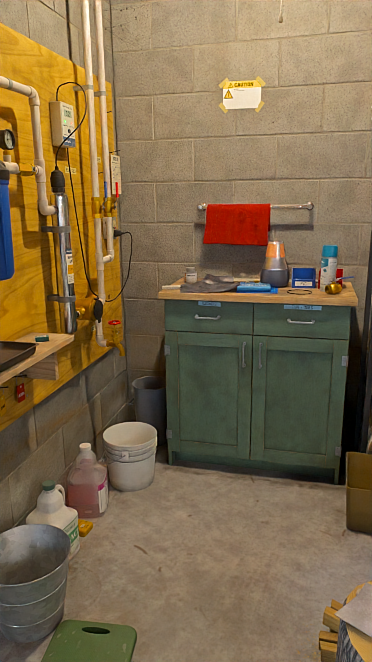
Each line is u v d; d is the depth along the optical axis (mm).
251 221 2411
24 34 1722
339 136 2303
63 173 1997
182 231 2592
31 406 1853
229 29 2298
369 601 1149
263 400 2270
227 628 1549
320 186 2379
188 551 1888
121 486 2271
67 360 2114
